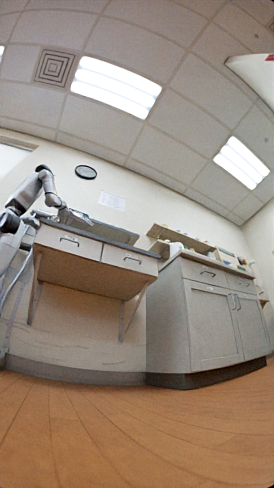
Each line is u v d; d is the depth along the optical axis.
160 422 0.287
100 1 0.681
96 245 0.956
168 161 2.585
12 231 0.673
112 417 0.321
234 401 0.360
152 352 1.097
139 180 2.664
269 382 0.456
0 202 1.319
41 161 1.906
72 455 0.118
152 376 0.987
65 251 0.845
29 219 1.124
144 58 1.406
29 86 1.562
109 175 2.365
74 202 1.749
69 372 0.868
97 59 1.399
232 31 0.885
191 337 0.840
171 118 2.043
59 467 0.080
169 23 0.977
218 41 1.073
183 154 2.471
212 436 0.174
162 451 0.148
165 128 2.166
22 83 1.498
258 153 2.270
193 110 1.918
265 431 0.125
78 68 1.476
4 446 0.080
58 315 1.062
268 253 2.790
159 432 0.228
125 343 1.149
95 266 0.943
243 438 0.133
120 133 2.248
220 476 0.056
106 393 0.646
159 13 0.862
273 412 0.184
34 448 0.107
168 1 0.676
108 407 0.415
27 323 0.921
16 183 1.529
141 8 0.808
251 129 1.984
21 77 1.425
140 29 1.078
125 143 2.372
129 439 0.197
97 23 0.982
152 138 2.299
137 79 1.634
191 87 1.666
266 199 2.985
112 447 0.162
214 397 0.469
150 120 2.085
